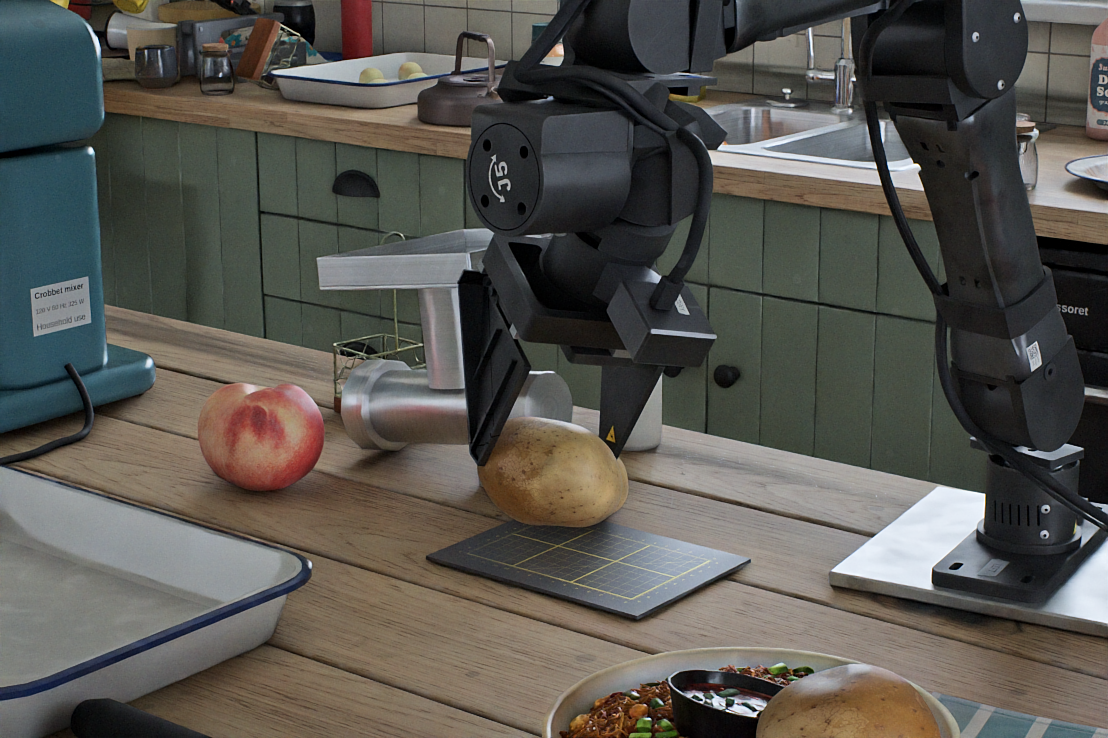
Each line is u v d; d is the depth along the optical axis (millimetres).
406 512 1562
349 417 1670
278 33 4048
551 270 1148
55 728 1190
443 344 1605
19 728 1172
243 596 1276
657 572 1427
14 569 1444
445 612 1372
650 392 1184
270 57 3792
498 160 1064
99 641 1321
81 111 1740
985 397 1388
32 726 1175
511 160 1057
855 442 2947
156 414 1811
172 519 1411
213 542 1383
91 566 1448
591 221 1079
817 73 3441
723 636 1331
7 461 1671
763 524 1534
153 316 2146
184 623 1234
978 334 1361
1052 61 3264
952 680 1264
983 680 1264
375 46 4133
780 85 3577
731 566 1437
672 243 3071
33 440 1738
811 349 2960
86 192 1765
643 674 1149
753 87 3612
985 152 1280
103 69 3798
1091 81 3122
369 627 1348
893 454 2913
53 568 1446
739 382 3049
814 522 1543
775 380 3009
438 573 1440
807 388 2978
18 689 1145
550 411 1589
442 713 1222
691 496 1596
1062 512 1412
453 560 1451
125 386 1820
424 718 1215
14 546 1488
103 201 3847
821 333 2944
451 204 3322
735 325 3032
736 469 1656
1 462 1666
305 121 3427
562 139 1047
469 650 1311
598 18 1086
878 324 2884
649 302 1089
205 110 3569
